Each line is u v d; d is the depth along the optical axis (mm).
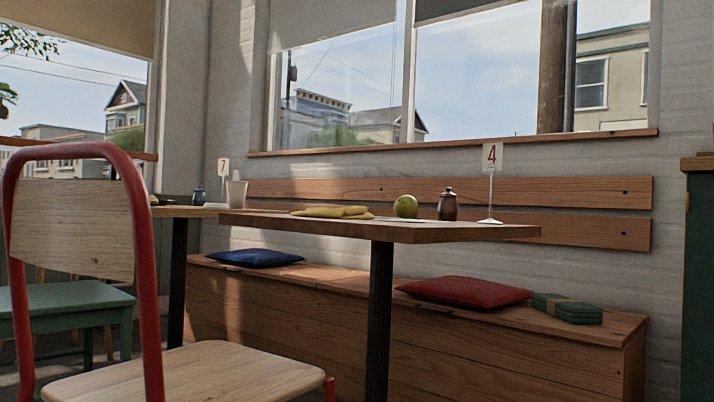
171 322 1834
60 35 2650
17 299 751
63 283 1654
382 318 1193
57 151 622
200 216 1596
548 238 1765
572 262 1732
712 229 1084
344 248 2436
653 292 1568
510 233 1103
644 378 1526
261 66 3039
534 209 1827
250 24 3012
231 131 3097
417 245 2157
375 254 1201
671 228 1543
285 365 916
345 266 2427
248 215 1115
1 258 2403
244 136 3007
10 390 1820
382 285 1193
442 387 1577
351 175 2425
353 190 2379
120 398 735
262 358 951
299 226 994
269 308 2148
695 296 1099
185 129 3181
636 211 1608
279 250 2754
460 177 2006
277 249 2765
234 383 815
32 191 675
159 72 3130
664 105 1569
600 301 1668
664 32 1577
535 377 1387
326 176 2537
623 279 1625
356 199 2364
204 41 3277
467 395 1520
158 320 559
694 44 1523
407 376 1666
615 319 1479
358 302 1820
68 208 610
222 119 3167
